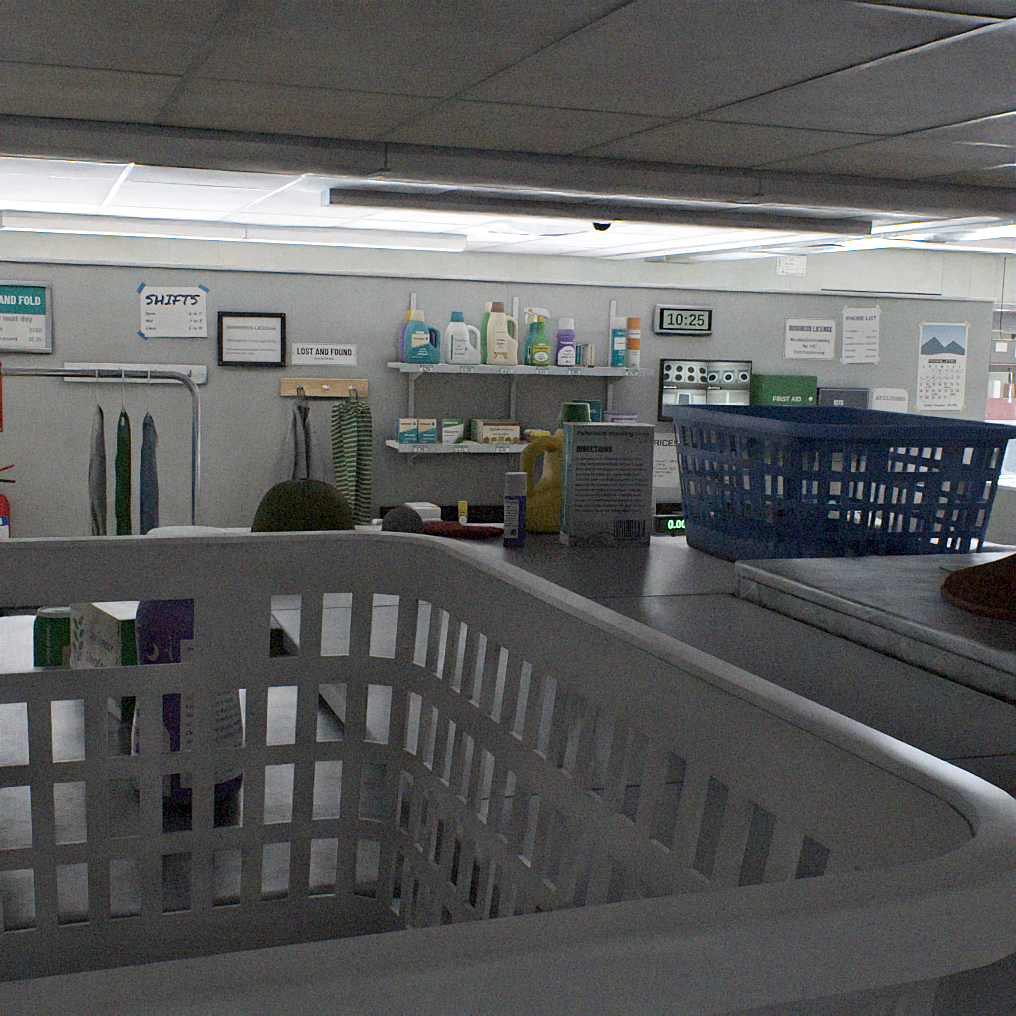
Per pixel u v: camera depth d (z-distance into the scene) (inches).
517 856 26.67
